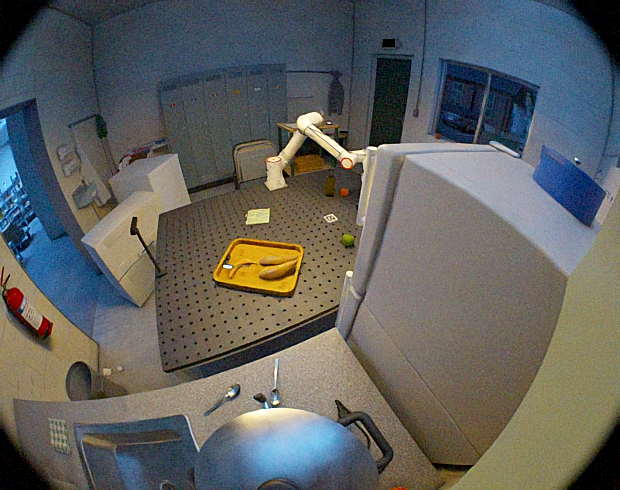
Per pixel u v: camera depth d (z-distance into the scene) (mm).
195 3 1506
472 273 232
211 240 1235
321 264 1107
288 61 2809
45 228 2099
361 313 549
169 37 1737
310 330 1339
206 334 804
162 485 289
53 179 1024
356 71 3233
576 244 142
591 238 154
